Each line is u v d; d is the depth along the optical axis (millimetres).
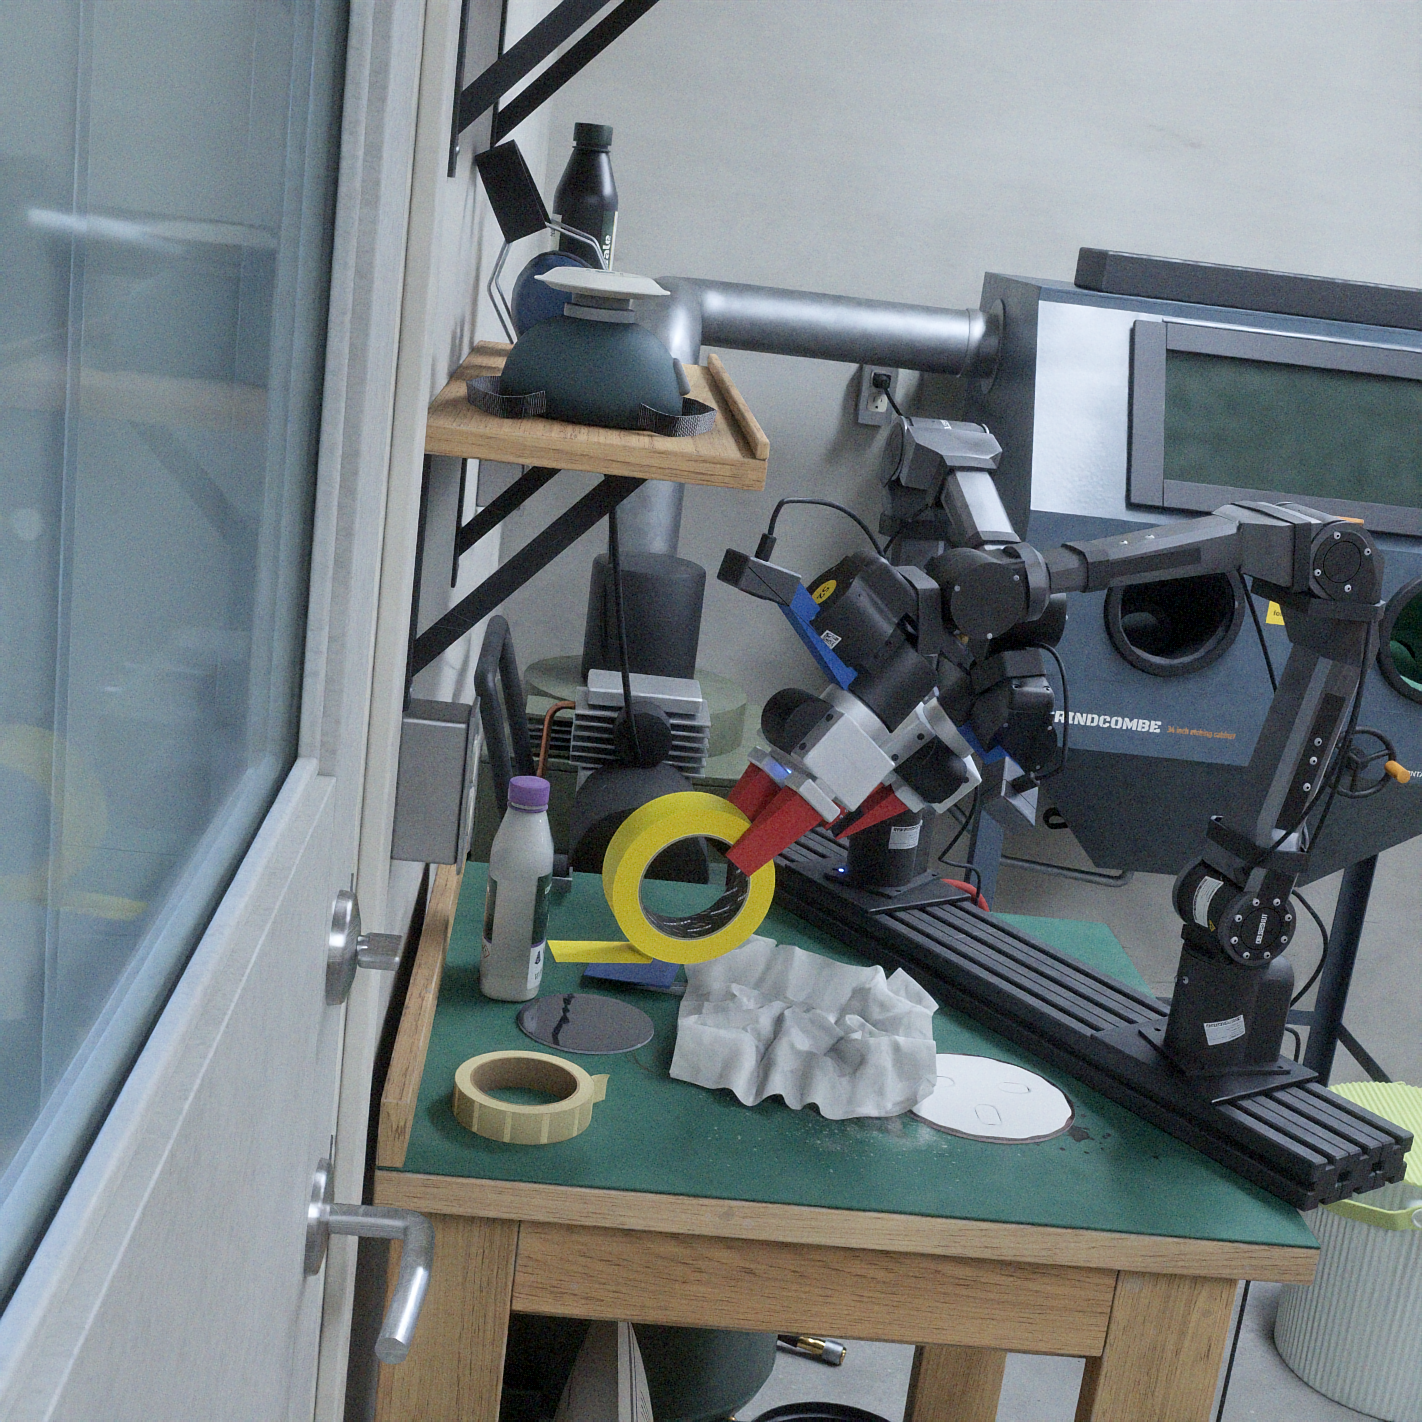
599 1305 1398
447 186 1272
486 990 1613
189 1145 637
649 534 2851
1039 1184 1417
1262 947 1502
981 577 1363
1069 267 3372
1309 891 3696
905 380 3409
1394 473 3385
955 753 1601
